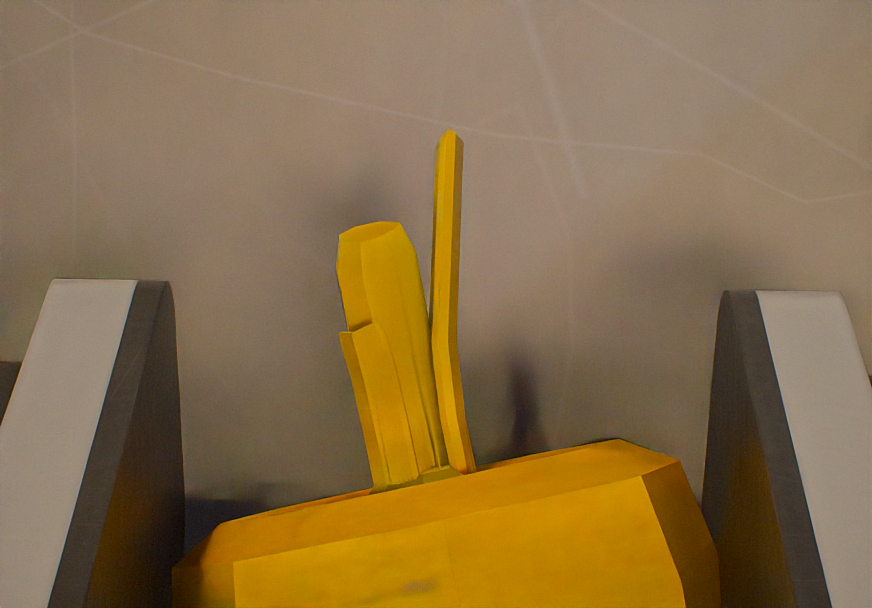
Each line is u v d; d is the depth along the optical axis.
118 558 0.111
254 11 0.150
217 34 0.150
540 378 0.147
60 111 0.149
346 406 0.147
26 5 0.150
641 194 0.148
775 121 0.149
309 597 0.116
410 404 0.128
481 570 0.114
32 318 0.147
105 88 0.149
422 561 0.114
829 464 0.111
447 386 0.128
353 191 0.148
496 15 0.150
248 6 0.150
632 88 0.149
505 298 0.148
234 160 0.149
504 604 0.114
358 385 0.129
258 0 0.150
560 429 0.147
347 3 0.150
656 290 0.148
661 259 0.148
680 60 0.149
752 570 0.116
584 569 0.116
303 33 0.150
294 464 0.146
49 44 0.149
